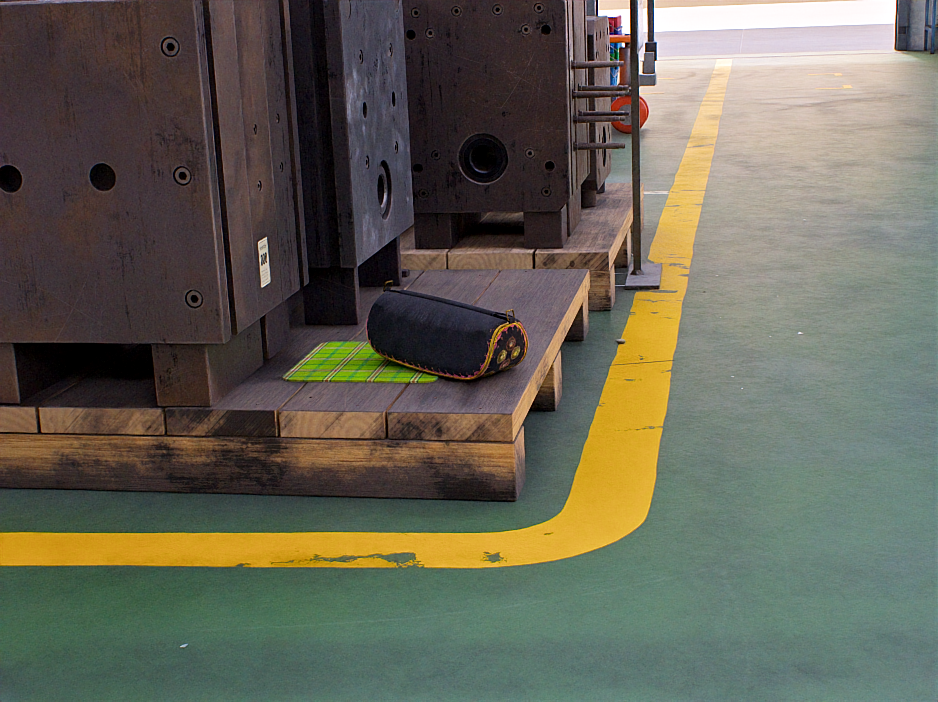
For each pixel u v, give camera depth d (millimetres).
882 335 2995
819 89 8691
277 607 1818
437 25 3238
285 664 1665
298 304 2881
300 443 2182
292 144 2468
